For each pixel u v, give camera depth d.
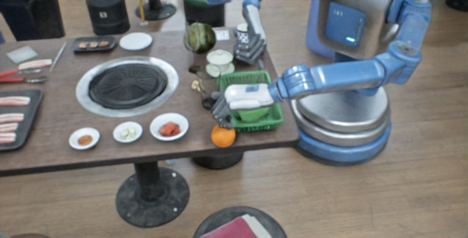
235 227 1.349
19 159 1.237
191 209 1.952
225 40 1.785
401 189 2.047
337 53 2.178
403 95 2.641
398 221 1.901
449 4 3.623
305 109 2.117
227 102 1.131
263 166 2.165
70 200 1.993
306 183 2.077
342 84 1.119
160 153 1.258
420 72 2.842
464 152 2.246
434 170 2.144
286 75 1.083
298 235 1.844
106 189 2.045
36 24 2.819
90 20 3.197
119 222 1.896
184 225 1.883
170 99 1.464
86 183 2.075
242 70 1.606
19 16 2.765
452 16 3.492
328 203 1.980
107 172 2.132
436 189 2.047
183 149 1.271
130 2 3.697
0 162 1.228
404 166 2.166
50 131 1.333
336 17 1.779
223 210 1.426
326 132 2.066
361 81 1.149
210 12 2.800
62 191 2.035
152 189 1.897
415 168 2.155
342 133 2.054
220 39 1.790
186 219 1.909
